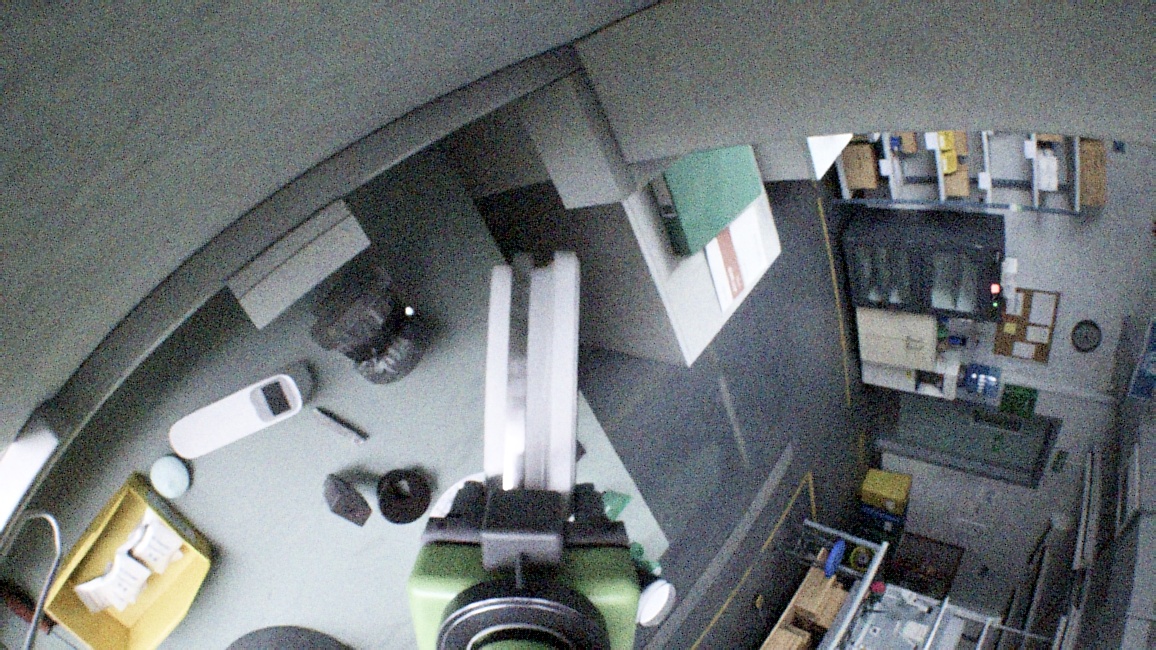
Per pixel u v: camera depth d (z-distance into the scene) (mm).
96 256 69
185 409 315
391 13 74
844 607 3365
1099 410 2294
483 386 517
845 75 219
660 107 330
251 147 103
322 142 177
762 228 1006
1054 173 1658
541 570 173
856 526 5066
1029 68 132
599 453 650
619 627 170
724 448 2402
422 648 169
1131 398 1529
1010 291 2376
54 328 75
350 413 423
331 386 407
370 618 452
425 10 84
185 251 170
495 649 140
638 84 328
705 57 275
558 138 394
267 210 223
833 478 3871
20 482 104
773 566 3268
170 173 70
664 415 2018
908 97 199
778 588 3485
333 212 247
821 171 915
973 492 3976
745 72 264
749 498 2716
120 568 238
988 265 2293
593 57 335
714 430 2306
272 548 376
